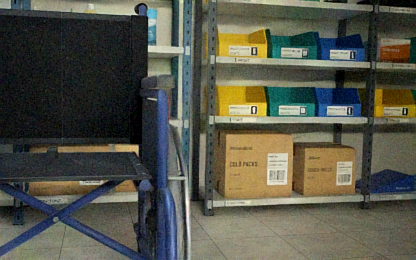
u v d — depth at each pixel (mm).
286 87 2938
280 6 2549
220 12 2778
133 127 1297
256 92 2708
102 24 1276
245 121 2520
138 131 1301
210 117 2471
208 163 2492
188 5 2376
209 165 2494
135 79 1287
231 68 2890
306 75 3006
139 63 1286
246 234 2197
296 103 2599
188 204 1073
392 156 3199
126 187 2460
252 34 2771
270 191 2629
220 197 2606
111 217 2446
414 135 3224
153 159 1052
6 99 1238
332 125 3078
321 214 2587
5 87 1234
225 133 2604
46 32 1246
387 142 3181
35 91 1252
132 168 1010
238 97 2876
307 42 2710
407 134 3211
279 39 2904
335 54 2630
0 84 1231
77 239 2077
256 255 1915
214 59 2449
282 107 2586
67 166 1020
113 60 1291
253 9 2657
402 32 3135
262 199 2582
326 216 2547
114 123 1306
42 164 1040
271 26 2925
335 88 2976
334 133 3055
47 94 1260
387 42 2722
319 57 2635
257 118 2535
